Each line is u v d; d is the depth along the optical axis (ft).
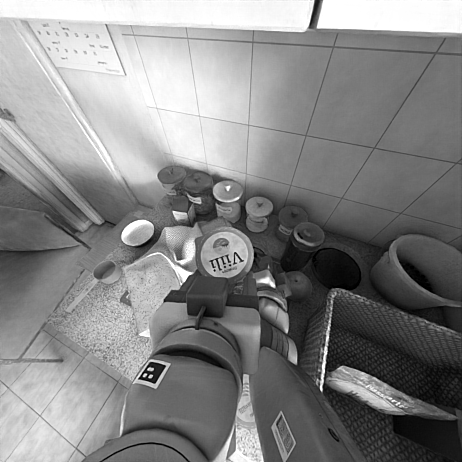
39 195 4.577
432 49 0.897
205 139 1.831
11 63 2.426
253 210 1.885
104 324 1.557
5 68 2.545
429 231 1.600
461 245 1.577
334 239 2.026
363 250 1.938
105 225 6.023
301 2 0.313
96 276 1.716
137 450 0.219
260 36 1.110
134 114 1.989
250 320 0.488
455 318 1.469
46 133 3.420
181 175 2.091
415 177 1.335
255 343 0.467
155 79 1.578
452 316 1.496
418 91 1.017
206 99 1.528
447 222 1.481
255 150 1.697
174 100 1.652
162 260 1.656
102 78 1.812
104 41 1.518
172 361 0.345
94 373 3.723
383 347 1.405
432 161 1.225
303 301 1.640
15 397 3.525
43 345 4.031
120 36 1.454
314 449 0.382
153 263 1.641
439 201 1.389
